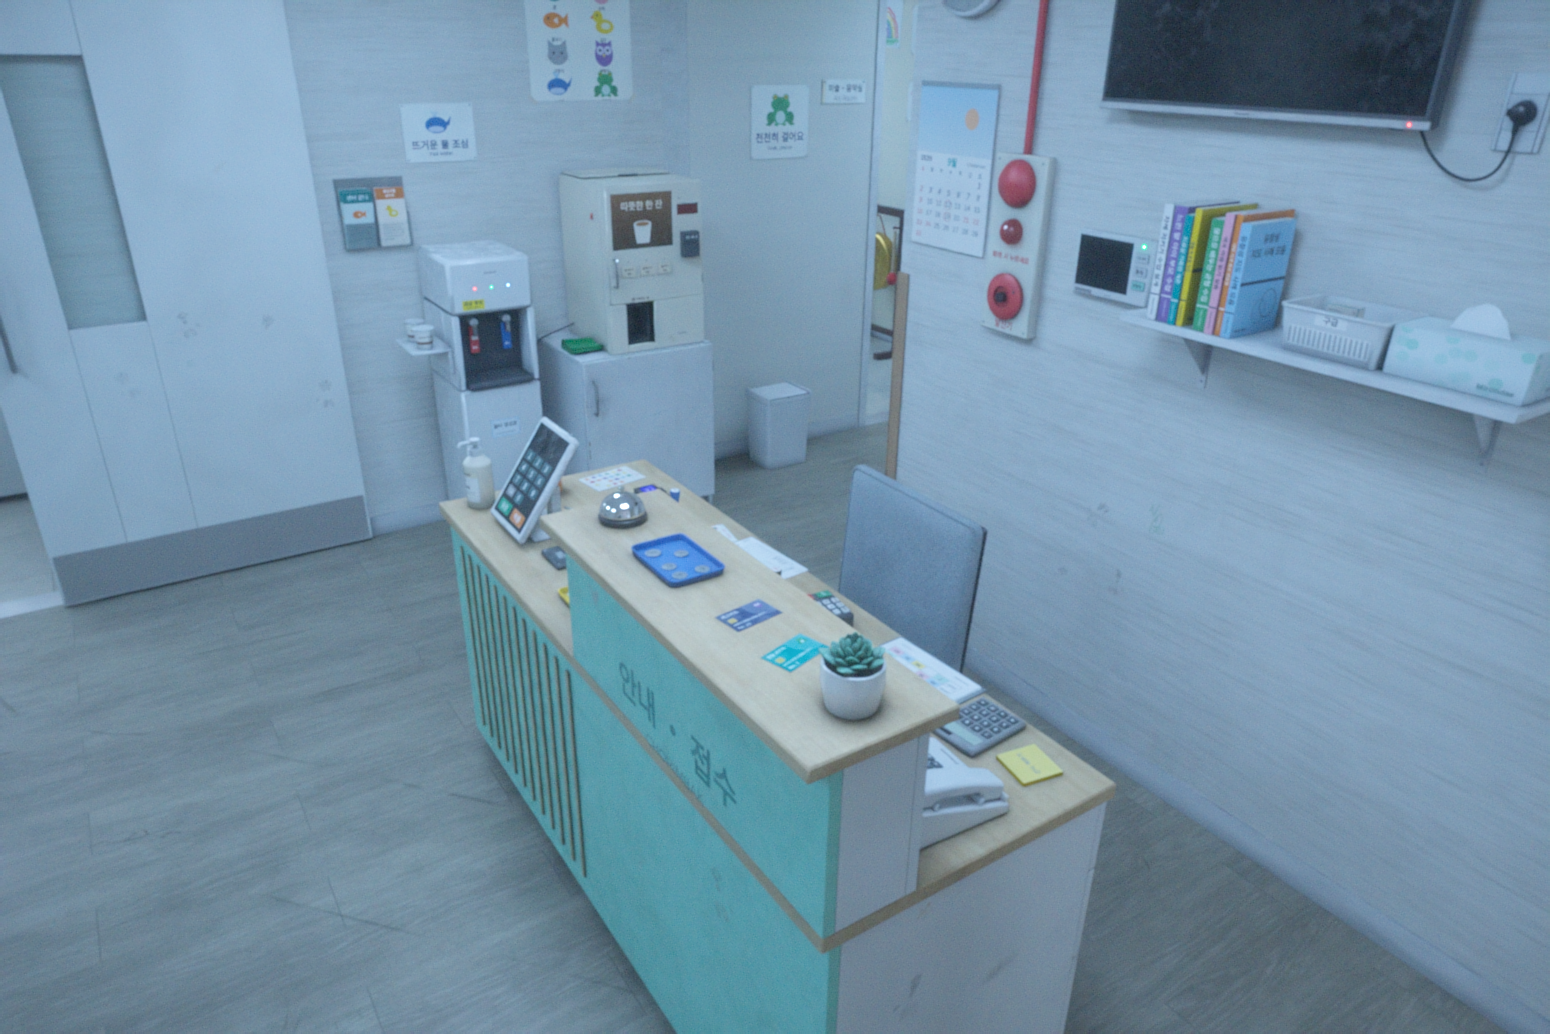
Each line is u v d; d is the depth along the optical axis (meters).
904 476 3.352
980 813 1.529
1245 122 2.136
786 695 1.321
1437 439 1.958
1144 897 2.406
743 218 4.524
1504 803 2.003
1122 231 2.446
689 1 4.042
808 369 5.025
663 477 2.755
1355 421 2.081
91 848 2.503
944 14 2.765
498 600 2.384
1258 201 2.150
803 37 4.372
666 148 4.209
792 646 1.427
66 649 3.310
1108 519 2.676
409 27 3.530
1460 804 2.075
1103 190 2.465
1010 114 2.651
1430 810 2.130
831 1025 1.442
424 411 4.039
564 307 4.208
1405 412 1.996
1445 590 2.007
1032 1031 1.806
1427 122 1.790
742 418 4.909
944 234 2.936
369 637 3.402
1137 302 2.424
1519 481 1.857
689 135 4.243
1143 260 2.380
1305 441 2.180
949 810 1.493
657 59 4.054
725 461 4.877
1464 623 1.991
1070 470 2.748
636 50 3.995
